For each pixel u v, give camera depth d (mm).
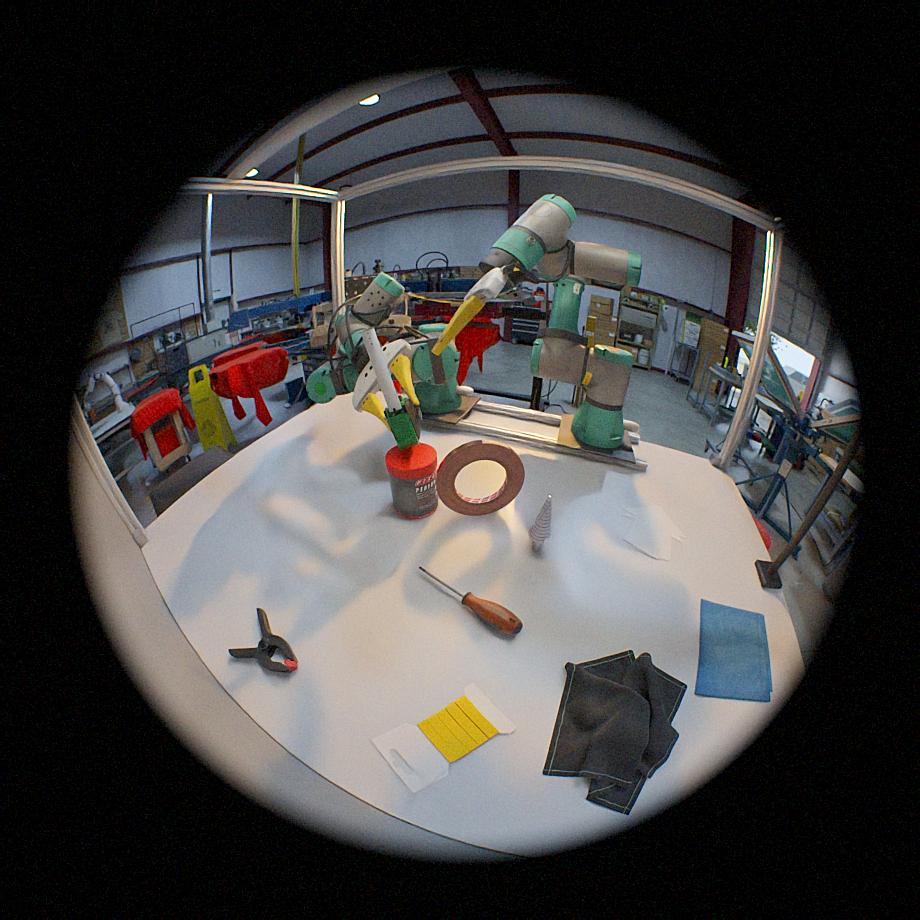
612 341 5426
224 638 227
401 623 296
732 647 209
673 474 554
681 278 4248
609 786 119
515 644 277
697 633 248
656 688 187
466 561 378
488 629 294
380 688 226
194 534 356
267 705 177
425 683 236
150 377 3381
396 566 365
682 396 4197
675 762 119
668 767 117
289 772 100
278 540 381
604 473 553
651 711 172
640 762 131
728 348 4175
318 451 599
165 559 293
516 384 3804
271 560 347
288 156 2824
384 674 240
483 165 413
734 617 245
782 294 2826
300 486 495
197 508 412
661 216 3592
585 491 505
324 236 6235
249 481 498
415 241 6017
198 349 3136
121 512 259
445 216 5401
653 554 370
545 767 152
